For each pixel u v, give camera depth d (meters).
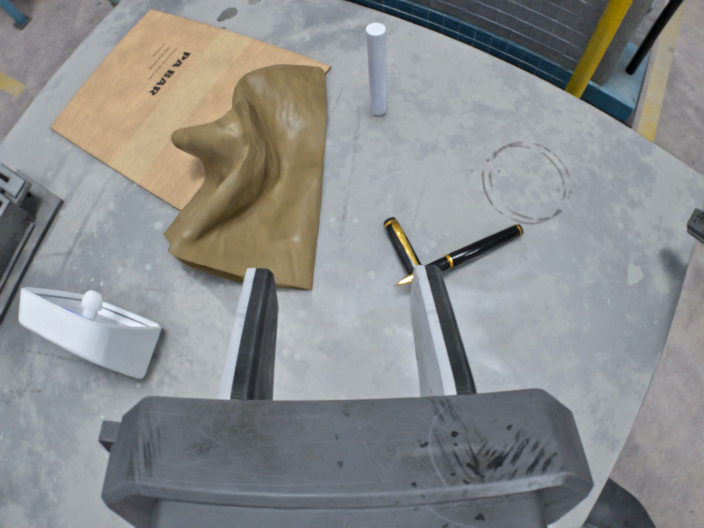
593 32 0.475
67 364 0.383
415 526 0.078
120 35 0.506
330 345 0.379
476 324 0.378
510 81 0.446
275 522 0.077
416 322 0.152
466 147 0.425
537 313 0.377
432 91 0.445
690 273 1.172
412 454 0.087
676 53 1.417
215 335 0.386
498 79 0.447
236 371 0.114
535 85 0.444
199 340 0.385
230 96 0.452
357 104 0.445
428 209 0.409
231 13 0.495
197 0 0.512
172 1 0.517
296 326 0.385
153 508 0.081
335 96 0.449
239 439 0.088
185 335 0.387
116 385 0.376
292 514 0.079
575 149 0.420
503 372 0.365
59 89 0.488
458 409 0.095
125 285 0.403
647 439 1.048
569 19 0.529
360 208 0.412
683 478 1.004
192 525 0.075
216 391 0.372
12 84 1.557
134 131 0.449
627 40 0.499
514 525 0.077
